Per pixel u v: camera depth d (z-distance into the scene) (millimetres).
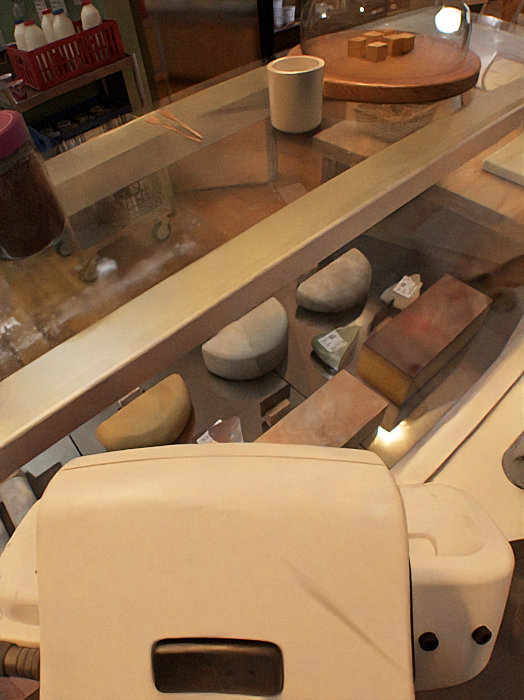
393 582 63
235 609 64
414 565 123
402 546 63
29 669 121
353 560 63
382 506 64
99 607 67
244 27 1864
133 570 67
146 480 70
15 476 776
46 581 69
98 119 1760
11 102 1471
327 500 65
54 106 1950
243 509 66
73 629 68
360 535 63
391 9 4494
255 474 68
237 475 68
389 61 379
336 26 3801
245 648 63
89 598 67
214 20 1842
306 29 3630
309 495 65
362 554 63
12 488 712
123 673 66
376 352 727
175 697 64
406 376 697
